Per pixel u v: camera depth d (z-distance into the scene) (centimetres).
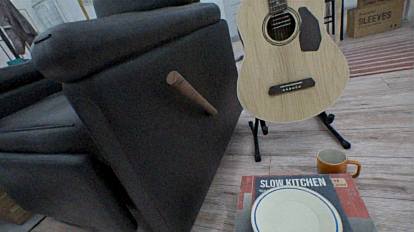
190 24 58.4
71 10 360.4
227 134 83.0
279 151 84.3
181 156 50.8
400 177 59.6
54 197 54.0
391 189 57.2
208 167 64.6
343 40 200.7
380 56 139.5
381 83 109.0
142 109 39.5
